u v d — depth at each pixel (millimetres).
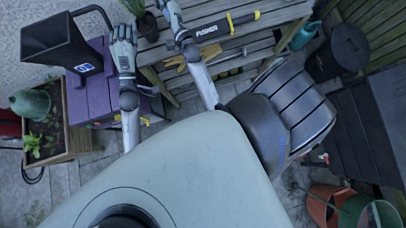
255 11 624
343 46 1128
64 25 545
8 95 1186
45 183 1373
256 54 999
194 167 115
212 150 117
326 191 1139
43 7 715
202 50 990
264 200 112
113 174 116
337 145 941
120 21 952
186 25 655
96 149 1310
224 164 115
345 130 856
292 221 1321
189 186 113
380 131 668
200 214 110
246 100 176
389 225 889
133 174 115
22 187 1366
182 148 117
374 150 715
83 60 634
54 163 1185
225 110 168
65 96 1101
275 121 155
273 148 152
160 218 110
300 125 156
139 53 637
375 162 721
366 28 1182
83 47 594
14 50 856
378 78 671
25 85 1159
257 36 1018
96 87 740
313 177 1376
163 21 659
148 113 957
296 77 168
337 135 924
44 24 518
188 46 495
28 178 1372
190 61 501
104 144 1428
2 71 954
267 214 110
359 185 1314
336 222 1237
